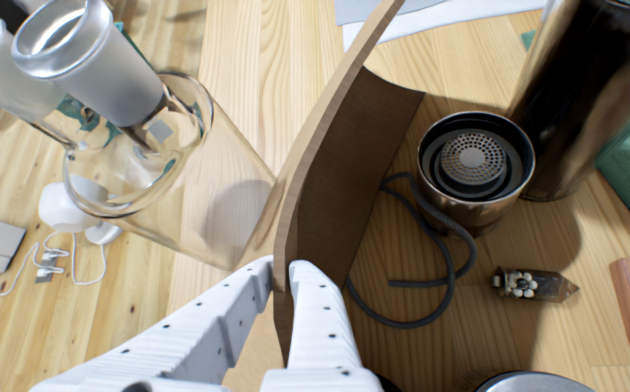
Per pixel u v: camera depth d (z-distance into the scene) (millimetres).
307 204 289
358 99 324
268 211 187
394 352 242
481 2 349
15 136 2017
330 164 303
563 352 215
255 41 427
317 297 88
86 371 64
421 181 217
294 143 218
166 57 1913
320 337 74
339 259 271
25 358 1349
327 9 413
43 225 1634
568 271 232
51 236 1588
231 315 87
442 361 231
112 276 1393
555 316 224
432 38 349
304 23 414
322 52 385
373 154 303
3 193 1824
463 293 245
